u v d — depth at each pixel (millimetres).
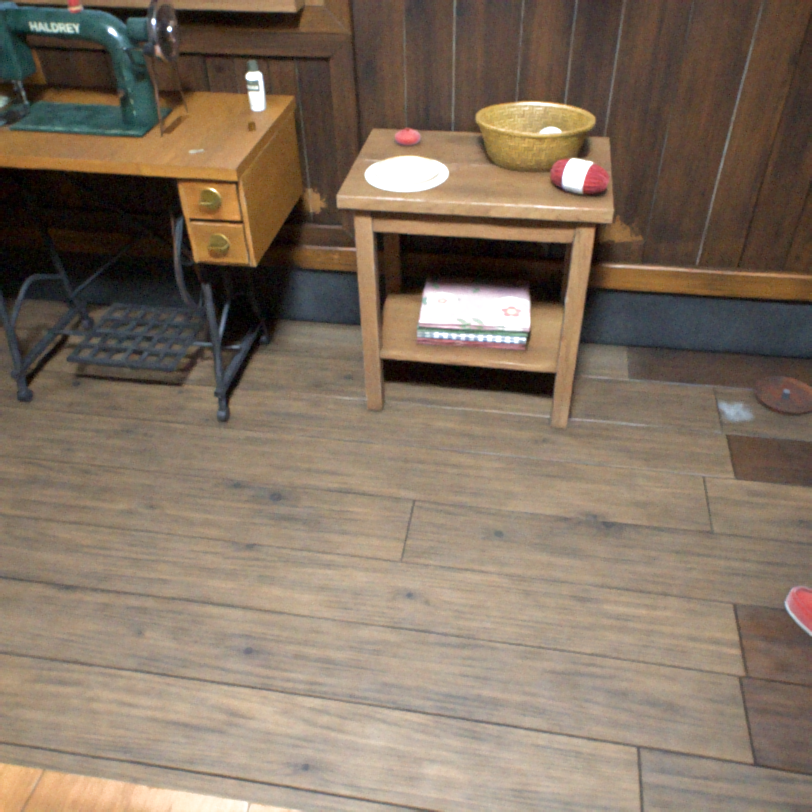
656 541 1850
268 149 1874
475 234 1844
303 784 1433
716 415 2192
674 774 1435
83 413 2263
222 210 1771
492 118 1938
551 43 1947
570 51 1961
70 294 2474
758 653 1620
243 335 2548
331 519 1925
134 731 1520
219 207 1767
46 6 2082
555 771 1442
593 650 1631
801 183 2059
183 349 2261
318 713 1537
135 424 2218
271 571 1806
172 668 1621
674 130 2028
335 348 2481
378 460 2082
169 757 1479
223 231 1805
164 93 2066
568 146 1827
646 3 1860
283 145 1979
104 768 1468
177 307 2664
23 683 1605
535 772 1441
